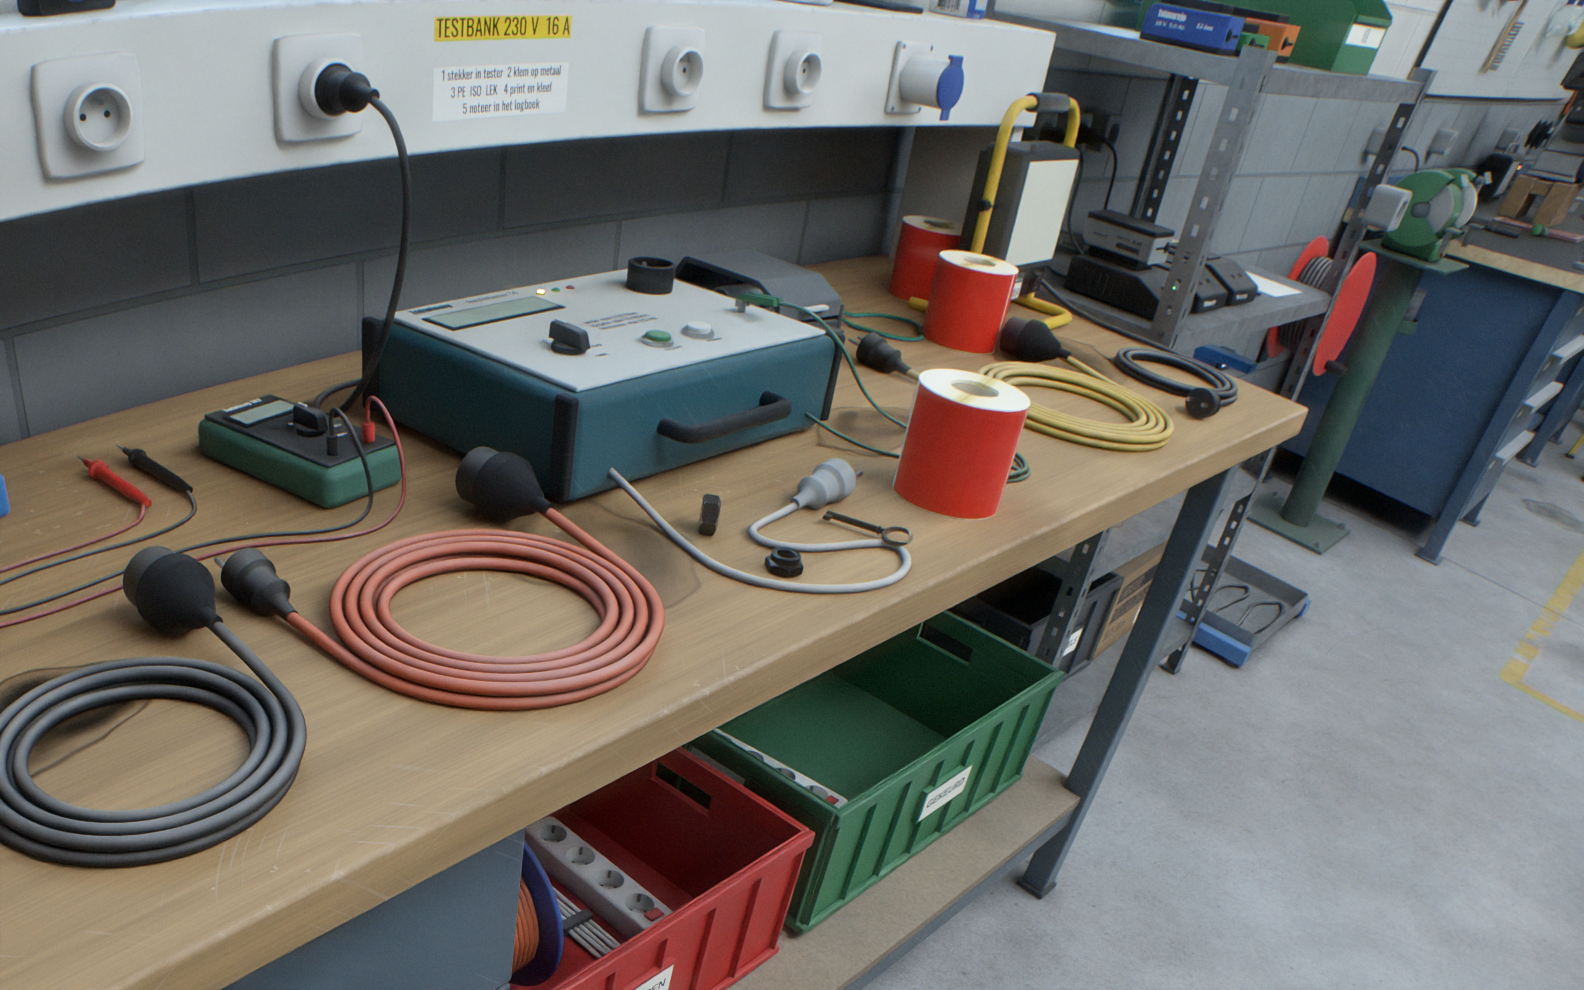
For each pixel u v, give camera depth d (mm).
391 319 923
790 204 1533
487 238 1266
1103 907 2009
